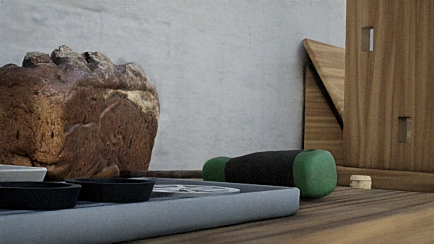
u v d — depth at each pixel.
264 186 0.403
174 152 1.302
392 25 1.155
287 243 0.301
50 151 0.547
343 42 1.893
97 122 0.588
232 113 1.461
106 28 1.151
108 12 1.157
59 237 0.244
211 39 1.398
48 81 0.543
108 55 1.159
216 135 1.415
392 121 1.149
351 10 1.221
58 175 0.562
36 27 1.036
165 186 0.410
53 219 0.242
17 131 0.551
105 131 0.598
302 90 1.706
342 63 1.754
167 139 1.281
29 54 0.568
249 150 1.516
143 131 0.651
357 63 1.207
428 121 1.098
